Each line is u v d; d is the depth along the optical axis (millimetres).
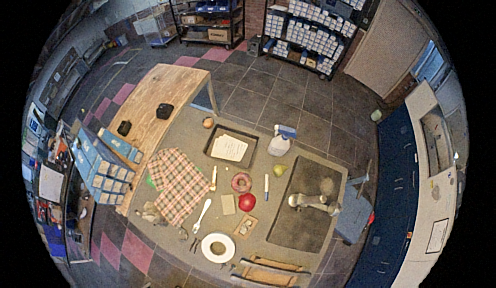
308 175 655
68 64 1534
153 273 963
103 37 2790
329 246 1172
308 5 1074
